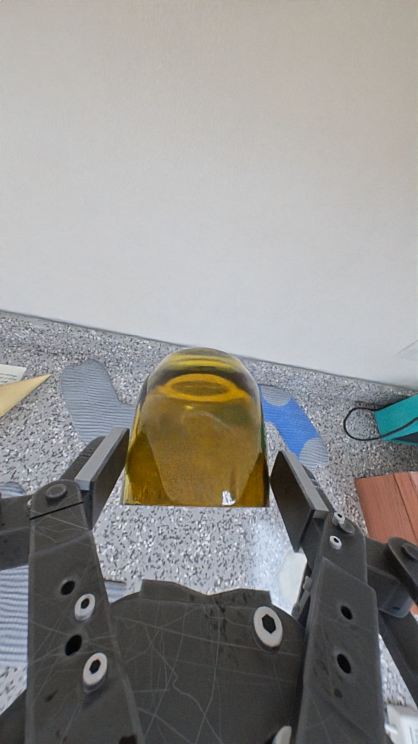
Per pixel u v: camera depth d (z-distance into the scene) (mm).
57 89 204
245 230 293
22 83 202
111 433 101
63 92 205
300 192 254
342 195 254
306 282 350
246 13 166
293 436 509
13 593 307
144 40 179
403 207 259
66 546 50
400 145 217
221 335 471
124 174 253
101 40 180
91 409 446
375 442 559
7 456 390
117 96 204
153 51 183
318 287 356
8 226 312
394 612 70
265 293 374
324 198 257
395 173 234
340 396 594
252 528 414
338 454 522
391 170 233
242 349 506
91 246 327
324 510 82
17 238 326
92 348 493
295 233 291
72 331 456
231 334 466
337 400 599
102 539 363
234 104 203
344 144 219
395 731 315
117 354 506
